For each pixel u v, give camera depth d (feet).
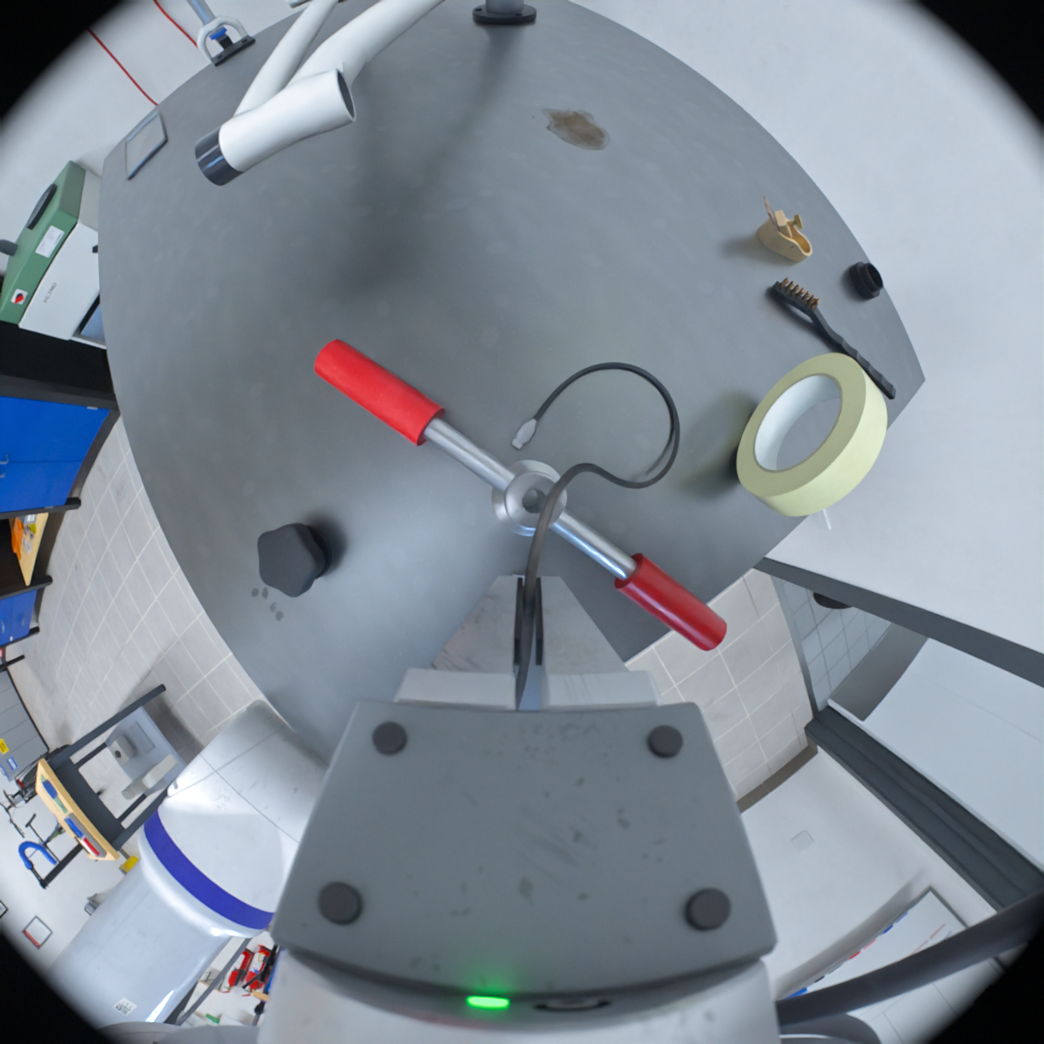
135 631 3.474
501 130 0.655
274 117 0.267
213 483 0.752
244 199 0.636
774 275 0.738
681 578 0.829
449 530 0.793
